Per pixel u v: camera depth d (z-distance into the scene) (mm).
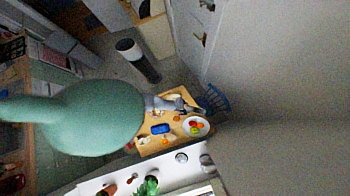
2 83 1406
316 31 347
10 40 1711
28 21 1868
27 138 1075
